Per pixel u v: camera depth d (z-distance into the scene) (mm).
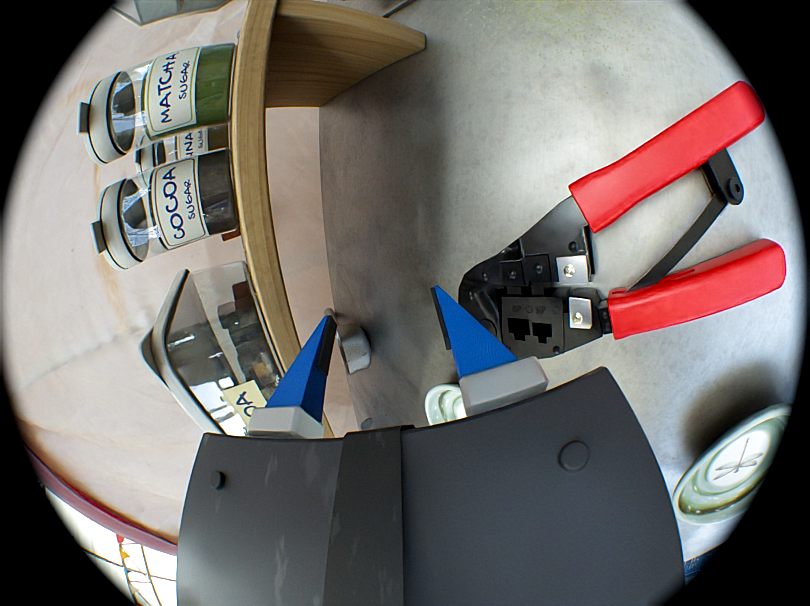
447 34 84
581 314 79
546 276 89
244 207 84
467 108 103
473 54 82
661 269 51
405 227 179
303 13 51
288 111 282
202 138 125
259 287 103
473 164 116
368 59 115
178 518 325
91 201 106
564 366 106
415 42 93
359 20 68
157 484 252
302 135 316
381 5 95
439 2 71
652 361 64
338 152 224
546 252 86
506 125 92
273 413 68
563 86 60
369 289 256
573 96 59
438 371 202
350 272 283
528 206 100
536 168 90
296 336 127
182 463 321
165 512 277
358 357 264
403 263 195
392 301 226
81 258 113
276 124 281
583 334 81
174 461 304
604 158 63
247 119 67
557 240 80
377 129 165
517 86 77
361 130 181
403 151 153
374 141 173
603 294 82
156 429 254
